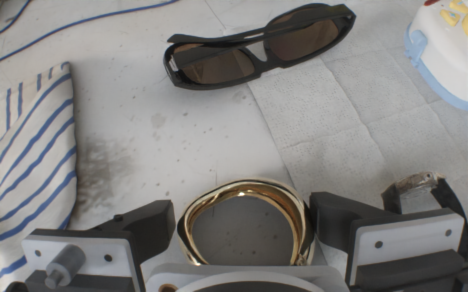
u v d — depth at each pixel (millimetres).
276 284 67
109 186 197
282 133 211
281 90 228
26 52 272
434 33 211
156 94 234
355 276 98
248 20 274
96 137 217
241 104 226
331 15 215
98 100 234
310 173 196
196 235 180
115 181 199
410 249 96
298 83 231
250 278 68
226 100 228
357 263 97
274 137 209
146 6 288
